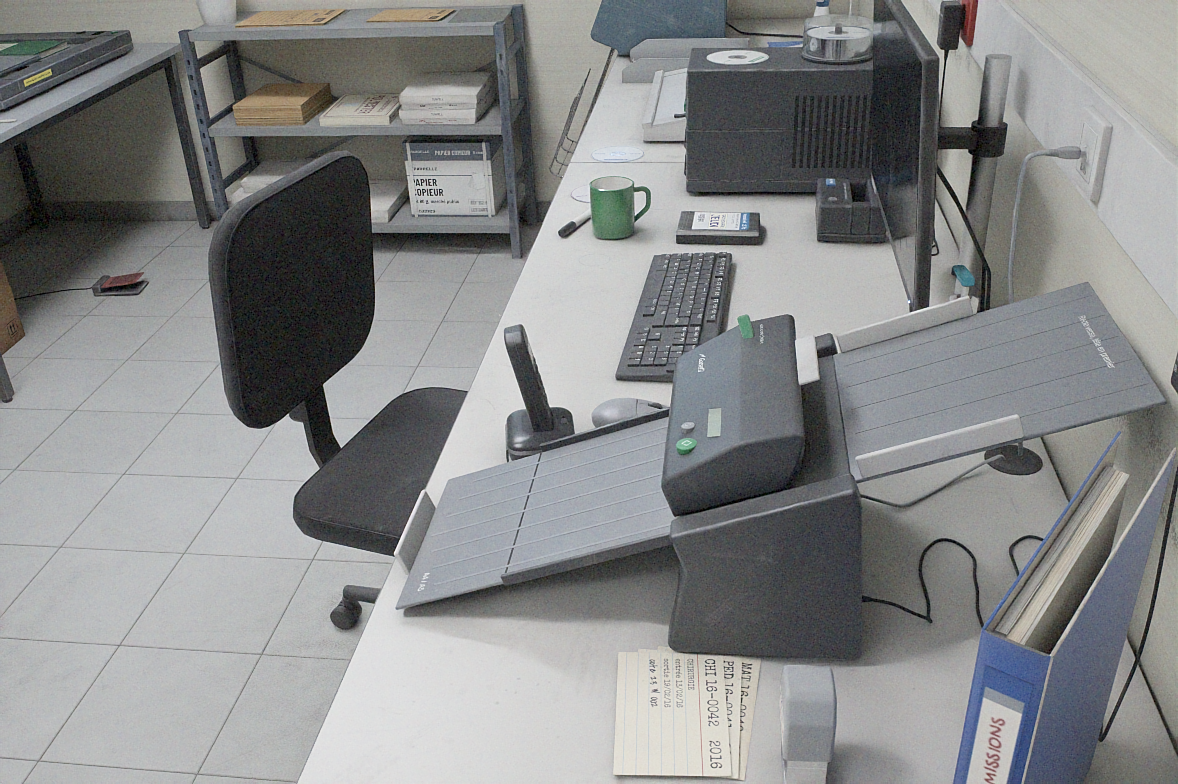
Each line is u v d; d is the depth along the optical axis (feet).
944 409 3.316
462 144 12.400
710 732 3.180
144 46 12.936
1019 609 2.101
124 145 13.946
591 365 5.207
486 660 3.499
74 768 6.330
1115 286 3.762
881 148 5.379
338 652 7.106
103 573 7.918
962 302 3.707
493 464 4.494
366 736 3.239
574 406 4.877
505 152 12.122
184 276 12.714
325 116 12.266
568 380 5.088
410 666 3.489
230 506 8.599
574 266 6.255
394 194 13.156
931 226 4.238
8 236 13.921
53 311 12.008
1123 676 3.320
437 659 3.512
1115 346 3.247
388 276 12.459
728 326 5.509
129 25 13.152
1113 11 3.835
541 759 3.138
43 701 6.813
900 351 3.713
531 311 5.755
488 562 3.689
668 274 5.960
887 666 3.403
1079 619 2.054
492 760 3.141
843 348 3.846
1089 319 3.426
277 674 6.950
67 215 14.515
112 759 6.383
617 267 6.218
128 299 12.203
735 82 6.784
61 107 10.712
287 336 5.865
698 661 3.435
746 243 6.420
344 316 6.378
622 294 5.895
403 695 3.379
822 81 6.717
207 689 6.855
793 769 2.910
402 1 12.627
